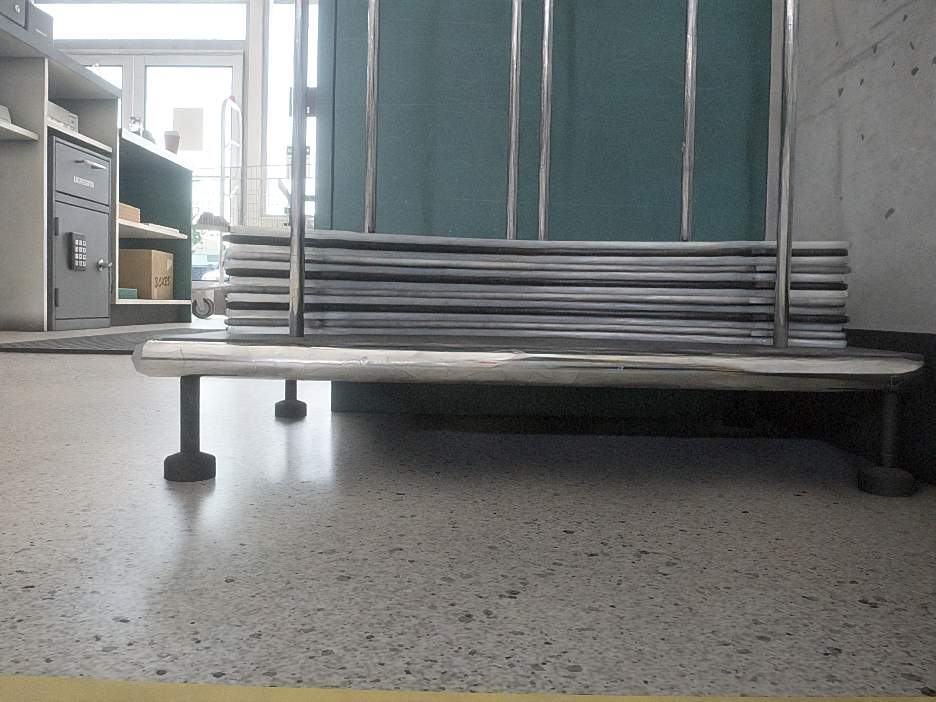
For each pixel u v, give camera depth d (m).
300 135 0.492
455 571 0.319
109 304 2.829
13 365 1.209
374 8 0.614
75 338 1.870
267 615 0.269
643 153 0.765
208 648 0.241
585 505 0.431
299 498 0.432
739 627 0.267
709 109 0.762
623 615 0.276
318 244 0.541
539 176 0.633
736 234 0.769
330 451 0.571
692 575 0.319
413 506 0.421
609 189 0.767
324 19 0.762
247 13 6.191
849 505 0.440
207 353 0.450
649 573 0.321
